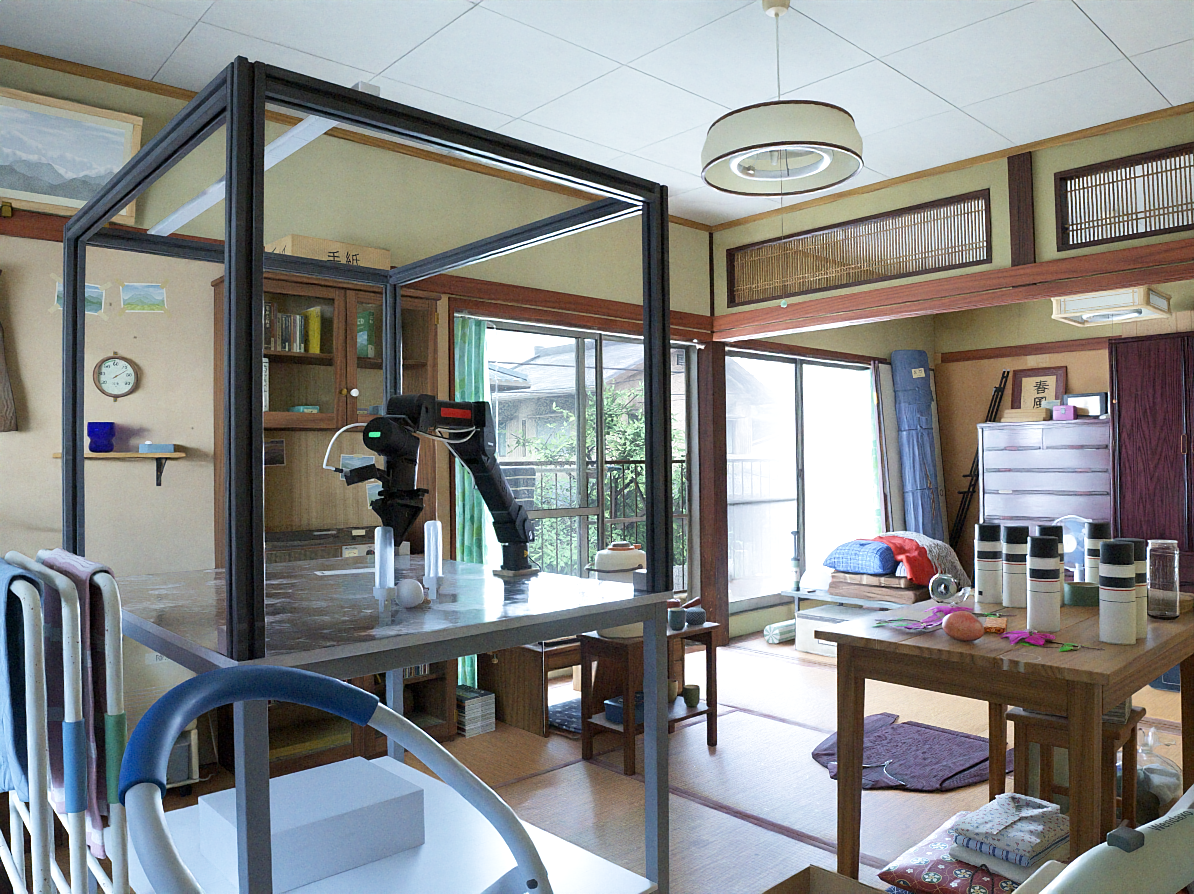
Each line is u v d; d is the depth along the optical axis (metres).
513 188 4.012
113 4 2.414
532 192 4.088
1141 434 5.179
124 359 2.859
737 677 4.219
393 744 2.439
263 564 1.153
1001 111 3.284
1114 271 3.376
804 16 2.573
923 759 2.979
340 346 3.102
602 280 4.383
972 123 3.411
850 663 1.849
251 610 1.149
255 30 2.603
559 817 2.567
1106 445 5.457
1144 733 3.199
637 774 2.916
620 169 3.961
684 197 4.396
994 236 3.754
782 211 4.571
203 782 2.848
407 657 1.314
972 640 1.710
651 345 1.728
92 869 1.137
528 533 1.983
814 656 4.637
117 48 2.680
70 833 0.999
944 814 2.529
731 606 5.228
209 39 2.648
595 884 1.691
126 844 1.038
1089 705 1.488
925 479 6.021
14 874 1.106
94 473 2.810
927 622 1.855
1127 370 5.237
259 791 1.150
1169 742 3.086
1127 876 0.386
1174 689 3.735
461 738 3.323
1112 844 0.405
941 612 2.051
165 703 0.712
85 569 1.109
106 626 1.034
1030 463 5.829
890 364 6.204
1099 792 1.502
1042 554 1.802
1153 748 3.030
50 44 2.631
